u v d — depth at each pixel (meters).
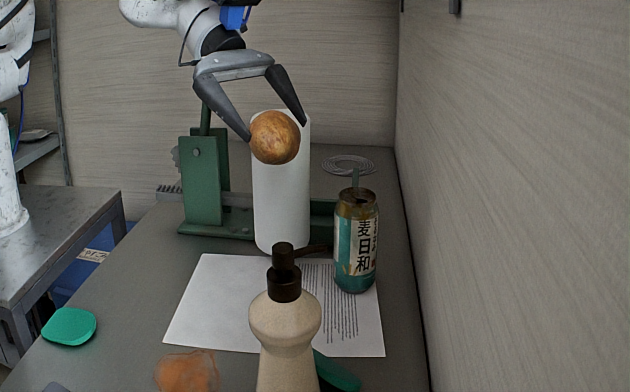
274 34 1.156
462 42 0.373
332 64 1.166
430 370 0.465
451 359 0.368
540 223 0.193
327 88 1.191
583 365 0.132
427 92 0.599
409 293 0.595
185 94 1.245
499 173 0.266
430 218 0.545
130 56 1.221
